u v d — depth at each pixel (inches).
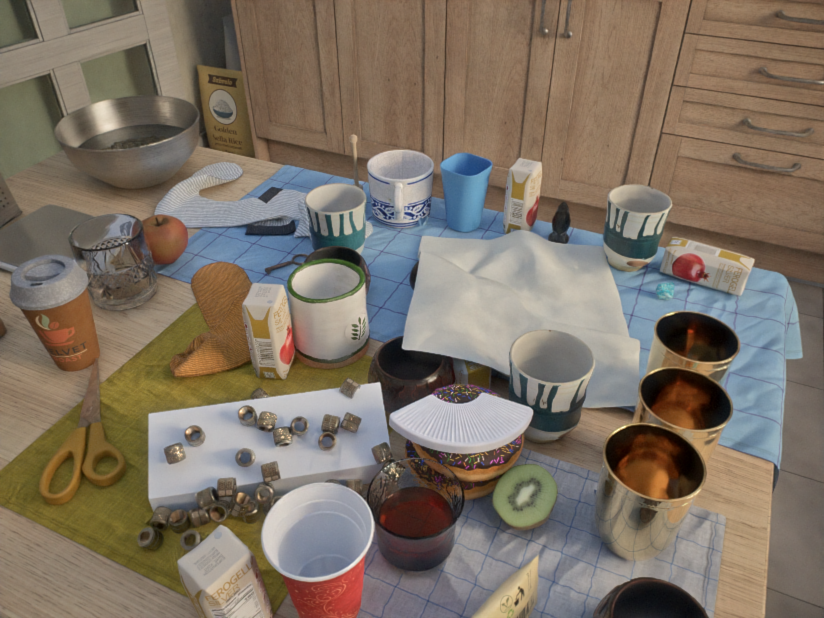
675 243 35.52
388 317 33.64
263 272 36.72
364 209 35.04
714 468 26.31
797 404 69.46
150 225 35.73
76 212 40.57
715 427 22.68
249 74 100.86
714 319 27.15
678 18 72.91
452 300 30.98
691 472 22.18
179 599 22.22
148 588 22.52
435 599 22.14
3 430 27.98
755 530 24.16
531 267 35.98
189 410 25.56
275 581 22.66
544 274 35.31
